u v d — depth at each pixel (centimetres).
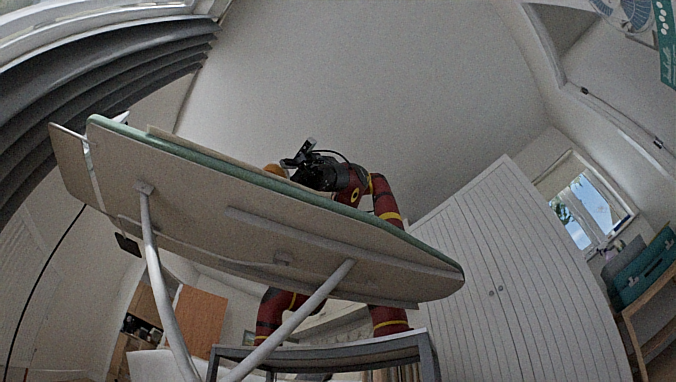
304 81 167.3
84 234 88.1
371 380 107.5
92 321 119.2
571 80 104.1
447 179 229.9
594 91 84.5
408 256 54.9
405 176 227.9
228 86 165.8
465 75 158.2
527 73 147.1
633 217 75.4
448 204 190.3
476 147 203.3
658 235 40.6
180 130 188.3
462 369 107.2
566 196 150.1
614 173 96.1
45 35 18.2
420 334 55.7
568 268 85.7
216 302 318.9
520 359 82.4
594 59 83.3
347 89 172.2
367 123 191.7
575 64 111.4
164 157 35.6
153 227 46.5
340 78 166.2
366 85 169.8
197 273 353.4
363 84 169.3
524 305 99.4
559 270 90.3
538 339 80.9
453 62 152.2
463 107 177.4
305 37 144.2
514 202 137.8
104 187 39.7
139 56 57.8
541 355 73.9
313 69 161.1
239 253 54.2
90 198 41.6
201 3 95.7
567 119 135.2
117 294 185.5
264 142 202.3
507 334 98.1
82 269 92.4
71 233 71.8
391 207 92.8
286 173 49.1
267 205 43.5
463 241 161.2
